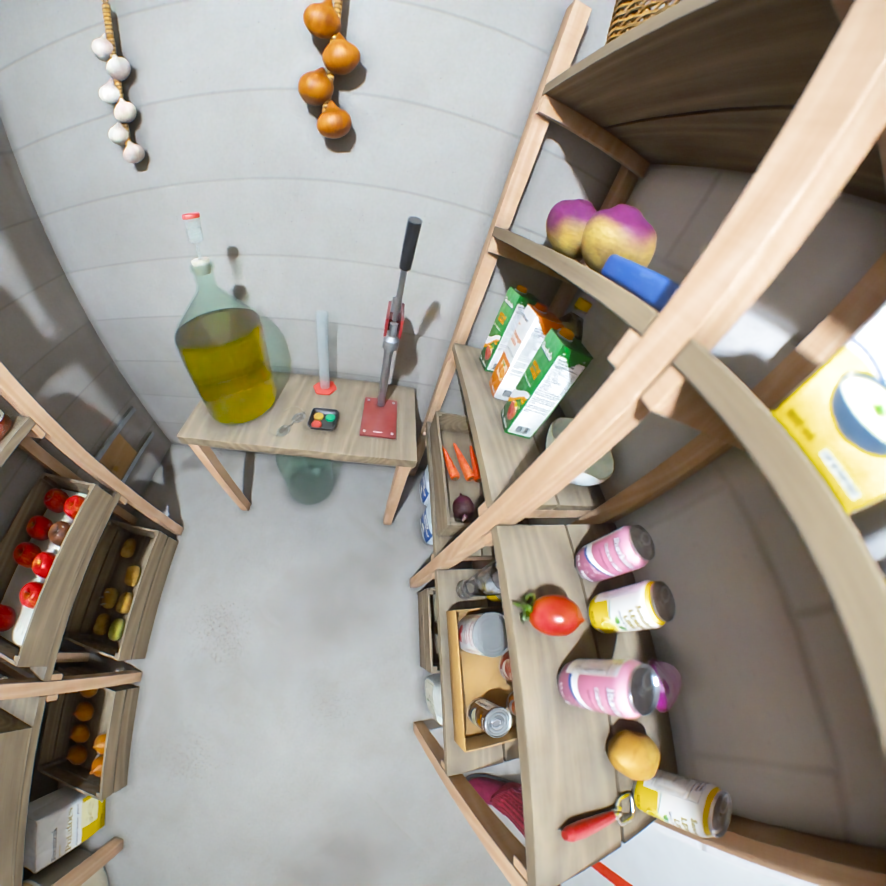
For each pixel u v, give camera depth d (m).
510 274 0.591
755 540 0.195
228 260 0.498
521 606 0.303
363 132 0.318
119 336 0.580
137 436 0.842
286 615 0.822
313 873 0.276
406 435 0.768
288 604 0.848
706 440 0.260
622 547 0.284
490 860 0.364
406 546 1.109
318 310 0.659
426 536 1.094
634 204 0.354
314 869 0.286
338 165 0.369
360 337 0.744
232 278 0.540
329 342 0.749
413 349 0.790
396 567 1.042
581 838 0.114
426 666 0.744
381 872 0.315
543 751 0.198
